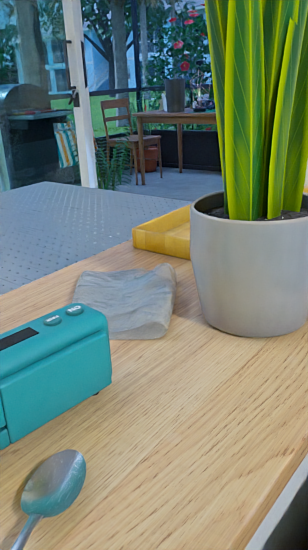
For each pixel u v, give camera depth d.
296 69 0.452
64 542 0.304
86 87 2.351
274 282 0.476
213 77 0.482
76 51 2.228
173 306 0.603
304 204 0.552
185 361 0.486
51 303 0.632
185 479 0.345
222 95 0.479
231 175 0.478
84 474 0.344
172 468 0.355
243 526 0.307
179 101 4.523
